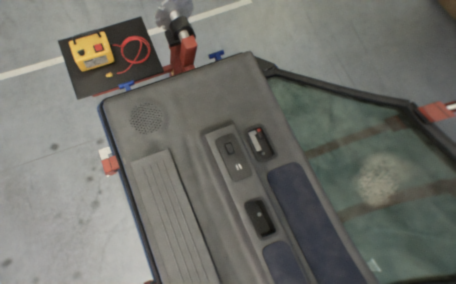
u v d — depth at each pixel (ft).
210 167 2.726
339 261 2.544
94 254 5.397
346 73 6.577
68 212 5.583
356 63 6.649
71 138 5.979
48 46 6.532
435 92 6.473
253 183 2.594
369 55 6.705
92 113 6.141
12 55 6.441
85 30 6.674
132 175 2.694
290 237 2.578
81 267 5.333
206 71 3.009
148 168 2.584
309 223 2.619
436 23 6.880
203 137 2.742
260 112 2.902
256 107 2.920
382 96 3.188
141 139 2.786
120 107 2.871
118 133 2.799
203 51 6.630
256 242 2.461
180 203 2.510
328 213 2.646
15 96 6.187
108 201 5.659
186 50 3.268
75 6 6.835
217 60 3.171
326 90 3.232
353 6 7.033
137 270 5.346
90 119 6.104
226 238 2.567
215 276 2.365
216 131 2.718
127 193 2.932
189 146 2.790
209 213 2.623
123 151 2.755
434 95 6.455
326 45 6.758
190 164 2.736
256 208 2.674
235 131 2.723
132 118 2.901
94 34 3.929
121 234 5.503
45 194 5.661
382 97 3.187
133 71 4.155
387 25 6.899
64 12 6.781
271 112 2.905
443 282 2.754
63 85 6.292
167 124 2.838
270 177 2.720
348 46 6.761
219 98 2.941
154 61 4.209
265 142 2.878
